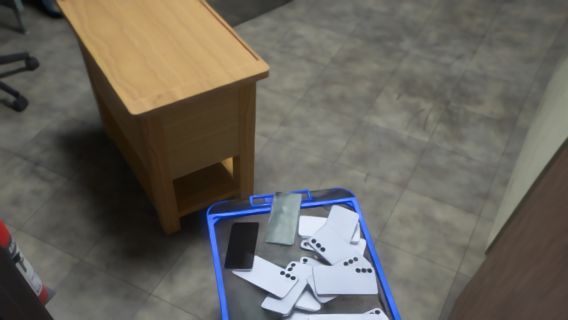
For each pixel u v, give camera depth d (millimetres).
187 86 1335
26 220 1816
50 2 2441
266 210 1305
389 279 1671
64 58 2350
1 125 2098
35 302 988
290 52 2363
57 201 1864
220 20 1510
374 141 2029
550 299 626
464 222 1800
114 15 1543
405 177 1921
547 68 2272
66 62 2333
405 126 2078
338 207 1257
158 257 1725
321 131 2063
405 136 2045
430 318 1590
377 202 1853
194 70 1387
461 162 1964
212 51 1436
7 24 2494
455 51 2363
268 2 2518
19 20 2394
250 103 1484
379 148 2007
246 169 1708
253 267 1201
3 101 2183
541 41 2373
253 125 1561
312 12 2552
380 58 2336
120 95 1317
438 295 1636
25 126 2093
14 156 1996
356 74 2269
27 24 2498
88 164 1967
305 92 2200
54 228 1795
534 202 1085
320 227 1266
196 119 1435
